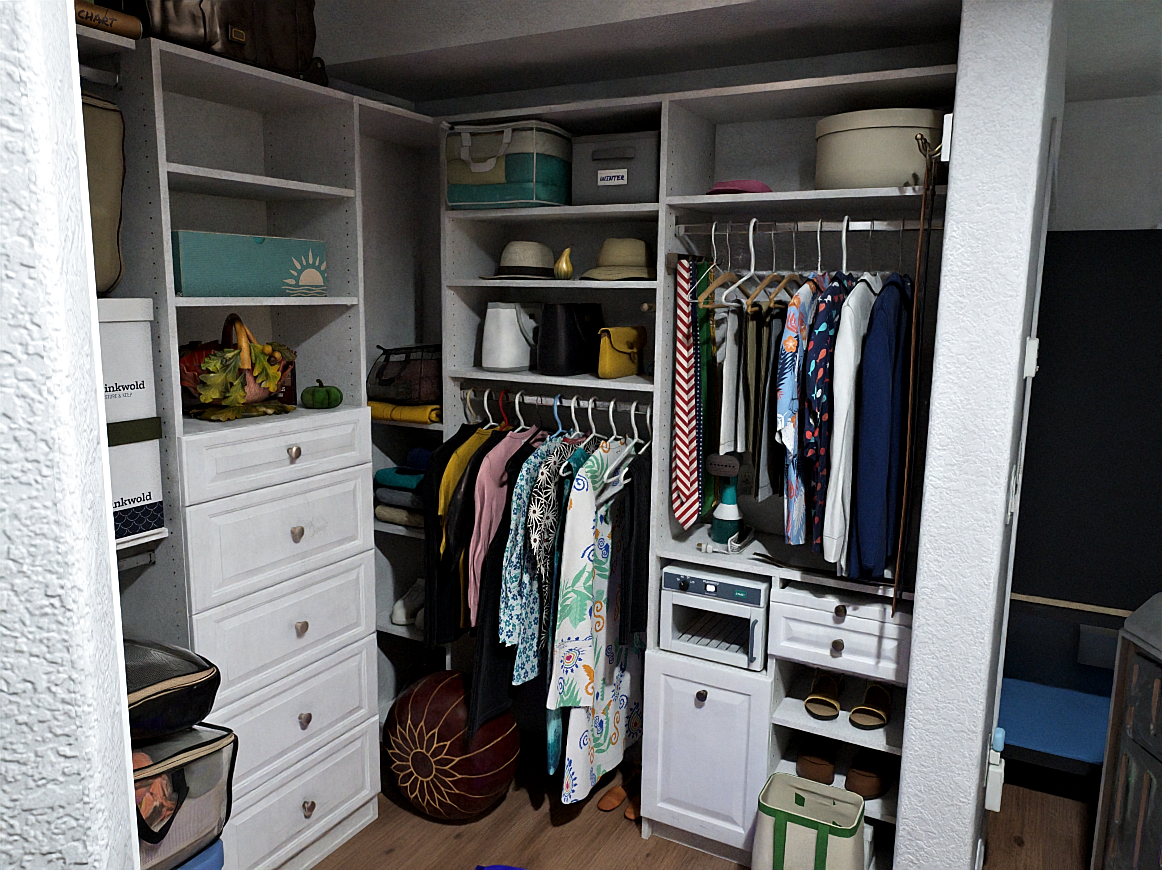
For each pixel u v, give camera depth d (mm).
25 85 686
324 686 2369
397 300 3022
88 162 1708
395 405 2779
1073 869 2457
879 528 1965
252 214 2462
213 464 1988
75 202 785
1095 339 2432
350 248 2370
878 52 2294
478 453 2566
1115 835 1967
